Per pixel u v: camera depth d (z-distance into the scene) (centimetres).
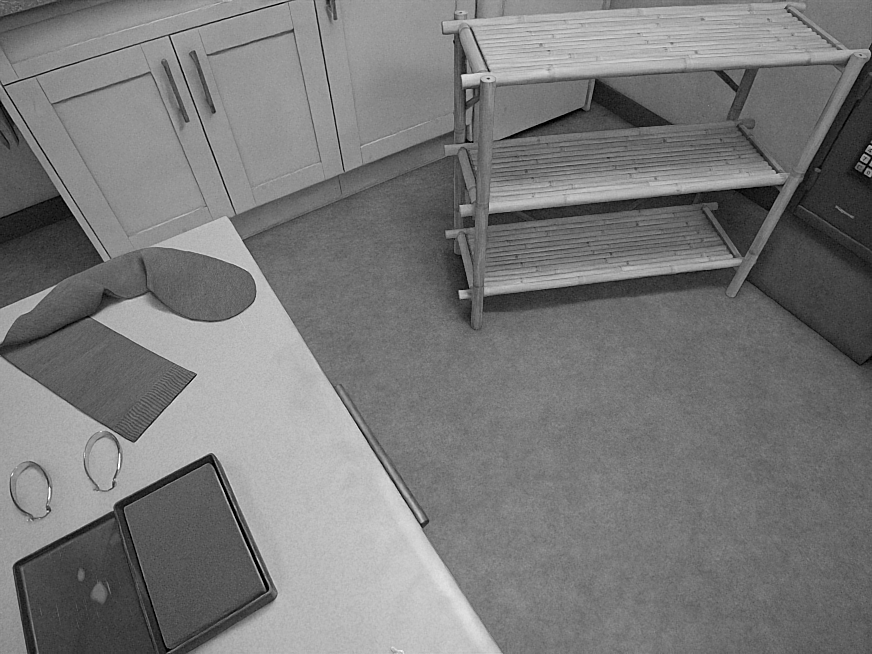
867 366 152.0
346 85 166.8
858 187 130.2
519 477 134.6
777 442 138.4
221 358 45.6
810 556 120.5
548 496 131.4
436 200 201.2
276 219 193.1
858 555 120.1
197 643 31.7
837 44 115.8
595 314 166.2
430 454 139.0
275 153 169.6
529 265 163.4
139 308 49.3
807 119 169.2
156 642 31.0
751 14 126.1
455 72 135.4
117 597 33.7
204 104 146.9
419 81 181.4
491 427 143.3
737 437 139.6
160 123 144.4
